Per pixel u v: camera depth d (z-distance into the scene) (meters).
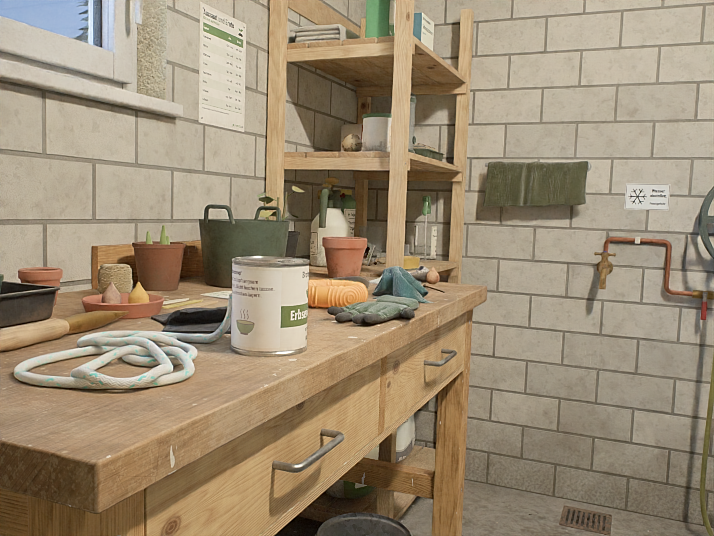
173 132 1.590
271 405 0.696
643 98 2.243
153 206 1.542
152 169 1.530
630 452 2.337
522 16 2.380
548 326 2.418
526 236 2.427
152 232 1.544
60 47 1.345
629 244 2.292
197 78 1.661
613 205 2.303
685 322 2.239
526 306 2.444
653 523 2.268
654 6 2.211
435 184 2.549
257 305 0.809
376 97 2.619
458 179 2.421
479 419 2.544
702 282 2.211
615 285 2.319
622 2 2.248
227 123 1.790
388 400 1.131
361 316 1.044
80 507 0.479
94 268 1.372
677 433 2.273
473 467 2.566
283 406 0.721
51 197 1.272
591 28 2.292
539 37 2.362
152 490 0.573
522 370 2.466
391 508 1.915
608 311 2.333
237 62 1.814
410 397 1.246
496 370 2.505
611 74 2.277
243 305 0.817
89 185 1.358
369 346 0.948
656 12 2.210
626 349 2.319
